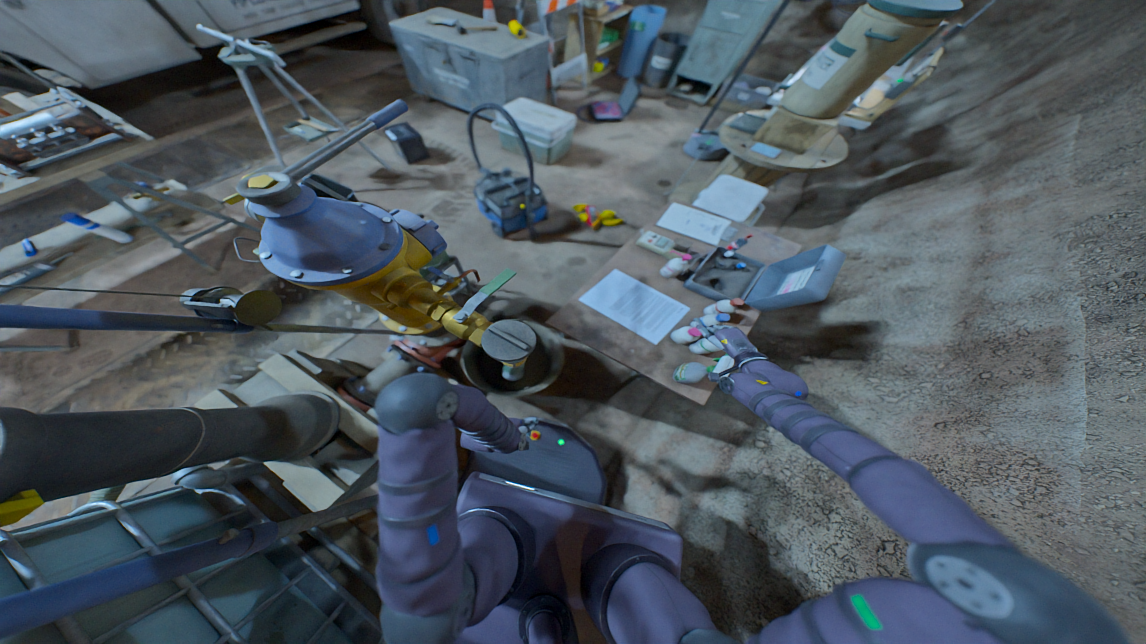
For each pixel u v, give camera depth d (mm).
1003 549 256
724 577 879
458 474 1395
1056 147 1263
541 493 603
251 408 839
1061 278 896
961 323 1056
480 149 2644
